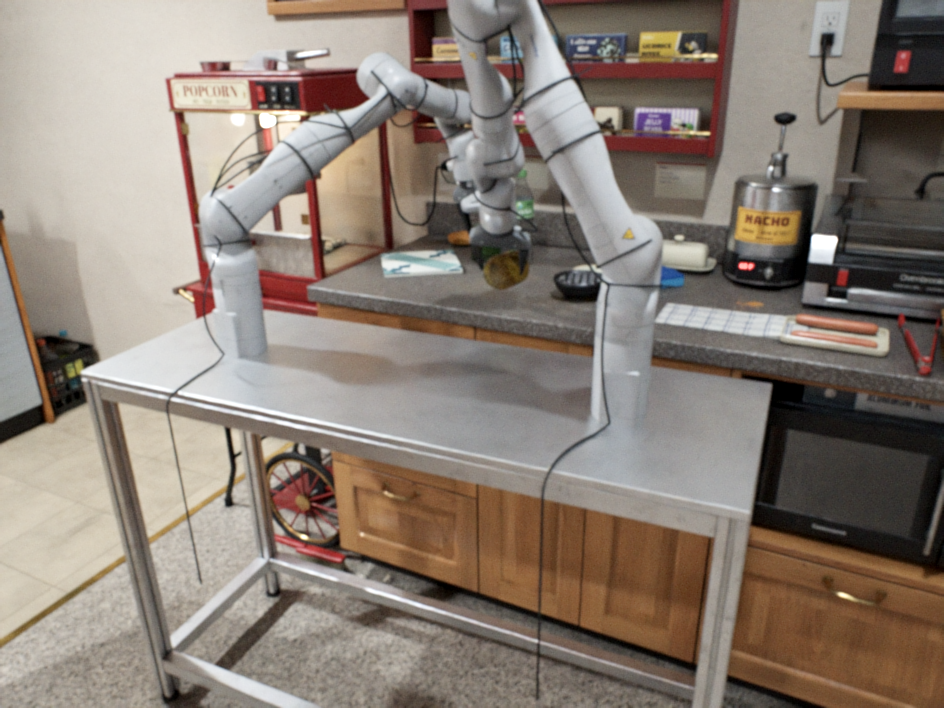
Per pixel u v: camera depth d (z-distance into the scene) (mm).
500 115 1221
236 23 2409
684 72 1734
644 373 1199
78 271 3247
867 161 1738
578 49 1854
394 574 2228
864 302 1561
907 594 1451
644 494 1049
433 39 2015
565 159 1085
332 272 2085
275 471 2785
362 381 1406
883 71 1338
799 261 1727
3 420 3017
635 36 1863
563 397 1325
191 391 1380
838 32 1671
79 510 2571
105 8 2642
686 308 1629
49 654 1958
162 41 2576
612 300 1175
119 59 2698
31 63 2917
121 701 1812
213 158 2659
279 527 2459
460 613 1873
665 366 1514
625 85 1916
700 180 1923
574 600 1844
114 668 1910
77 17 2719
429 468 1197
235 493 2652
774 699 1779
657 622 1758
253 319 1515
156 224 2915
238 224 1421
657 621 1756
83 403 3348
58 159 3045
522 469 1120
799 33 1710
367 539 2114
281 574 2239
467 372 1435
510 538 1873
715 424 1221
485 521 1886
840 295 1606
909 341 1388
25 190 3216
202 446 2970
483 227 1491
